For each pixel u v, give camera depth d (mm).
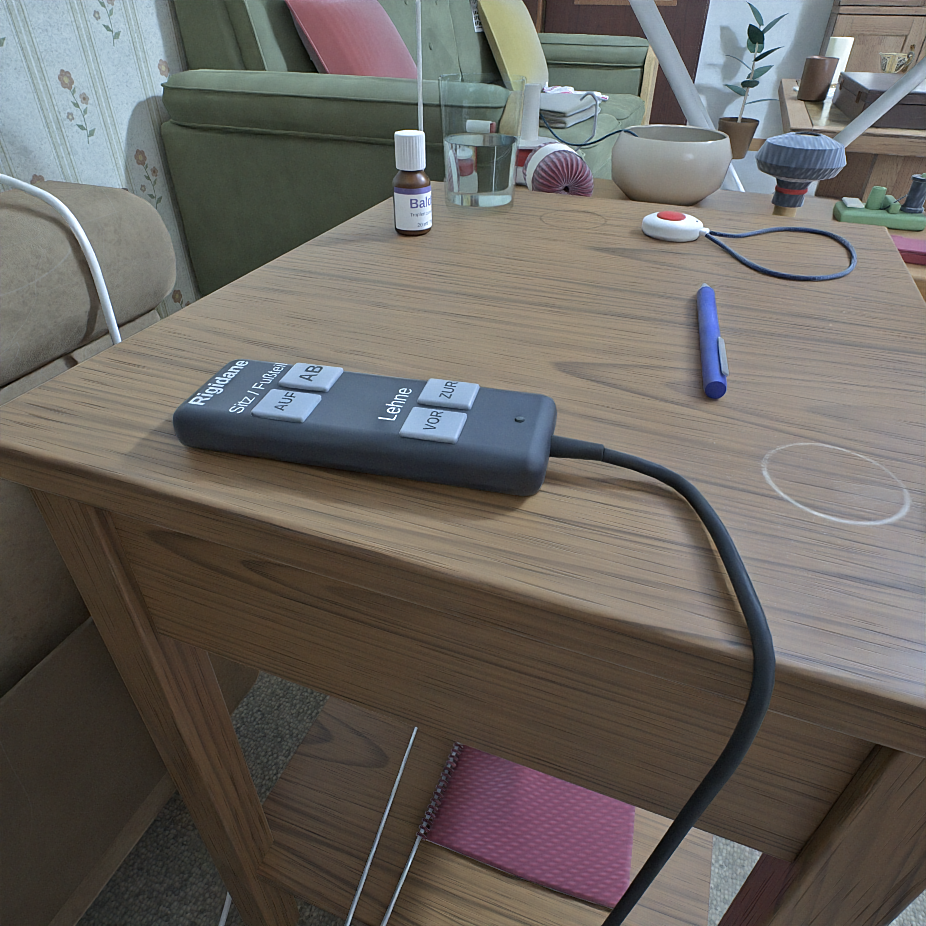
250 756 785
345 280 420
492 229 514
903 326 369
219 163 1406
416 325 364
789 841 256
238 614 312
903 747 180
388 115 1201
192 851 697
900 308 390
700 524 229
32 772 426
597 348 342
